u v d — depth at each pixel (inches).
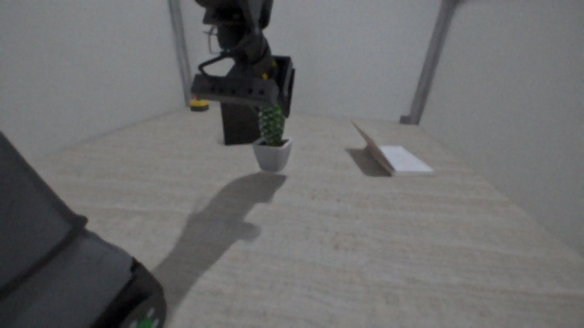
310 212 16.76
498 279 12.16
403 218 16.52
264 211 16.68
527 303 11.01
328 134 33.59
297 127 36.27
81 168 21.58
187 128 33.80
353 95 41.06
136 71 33.98
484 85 24.04
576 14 15.62
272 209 16.93
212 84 11.37
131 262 5.43
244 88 11.22
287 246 13.72
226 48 10.69
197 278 11.58
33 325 3.67
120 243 13.48
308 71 40.64
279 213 16.53
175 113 41.54
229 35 10.70
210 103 47.03
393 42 36.29
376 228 15.45
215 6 9.27
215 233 14.49
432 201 18.64
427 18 34.12
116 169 21.65
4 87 20.39
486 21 24.86
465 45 28.30
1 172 3.15
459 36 29.89
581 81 14.85
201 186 19.46
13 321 3.46
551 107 16.63
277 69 14.60
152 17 35.84
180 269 12.02
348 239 14.42
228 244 13.70
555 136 16.11
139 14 33.43
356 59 38.36
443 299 11.03
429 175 22.49
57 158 23.31
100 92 28.97
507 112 20.60
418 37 35.38
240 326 9.62
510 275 12.42
